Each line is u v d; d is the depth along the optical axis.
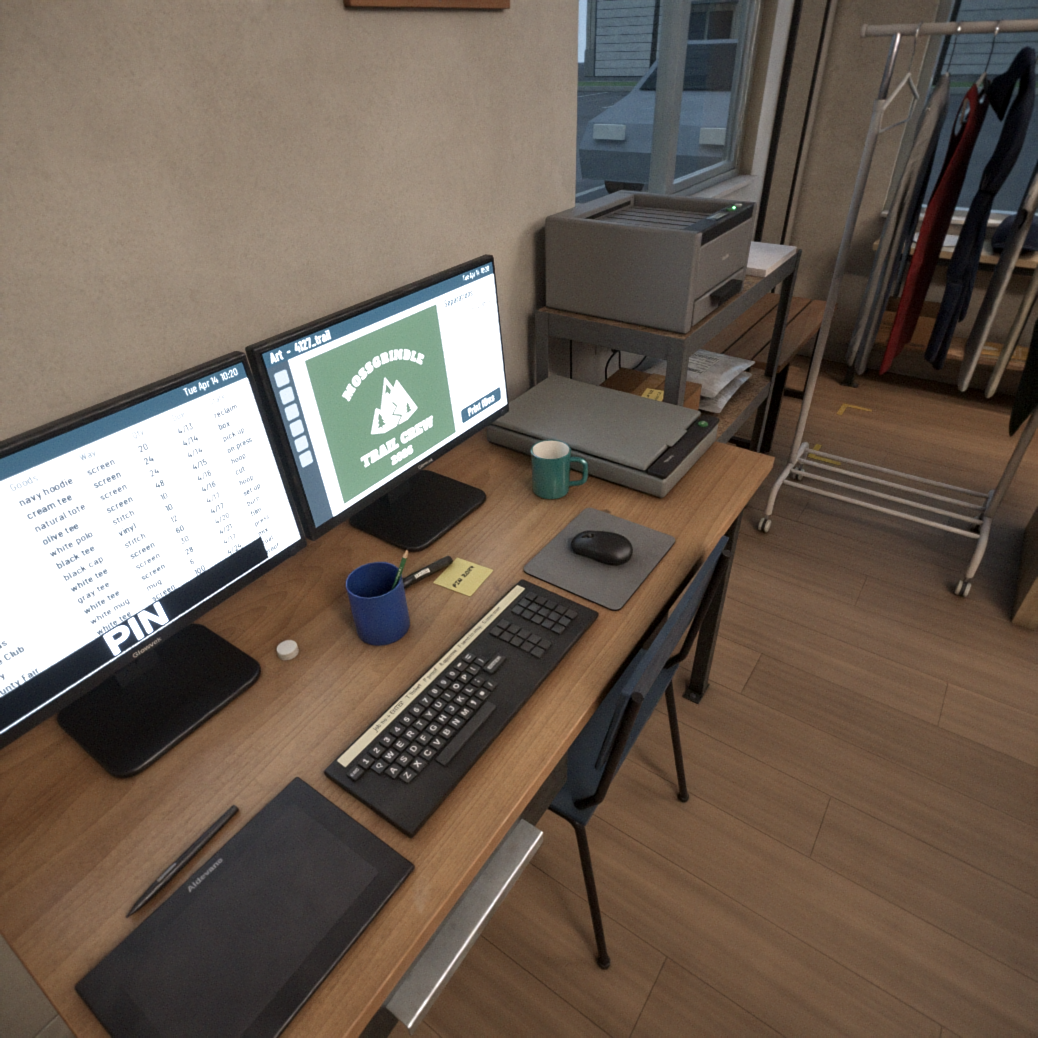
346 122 1.100
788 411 3.212
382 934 0.690
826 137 3.189
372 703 0.932
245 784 0.836
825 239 3.407
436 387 1.198
